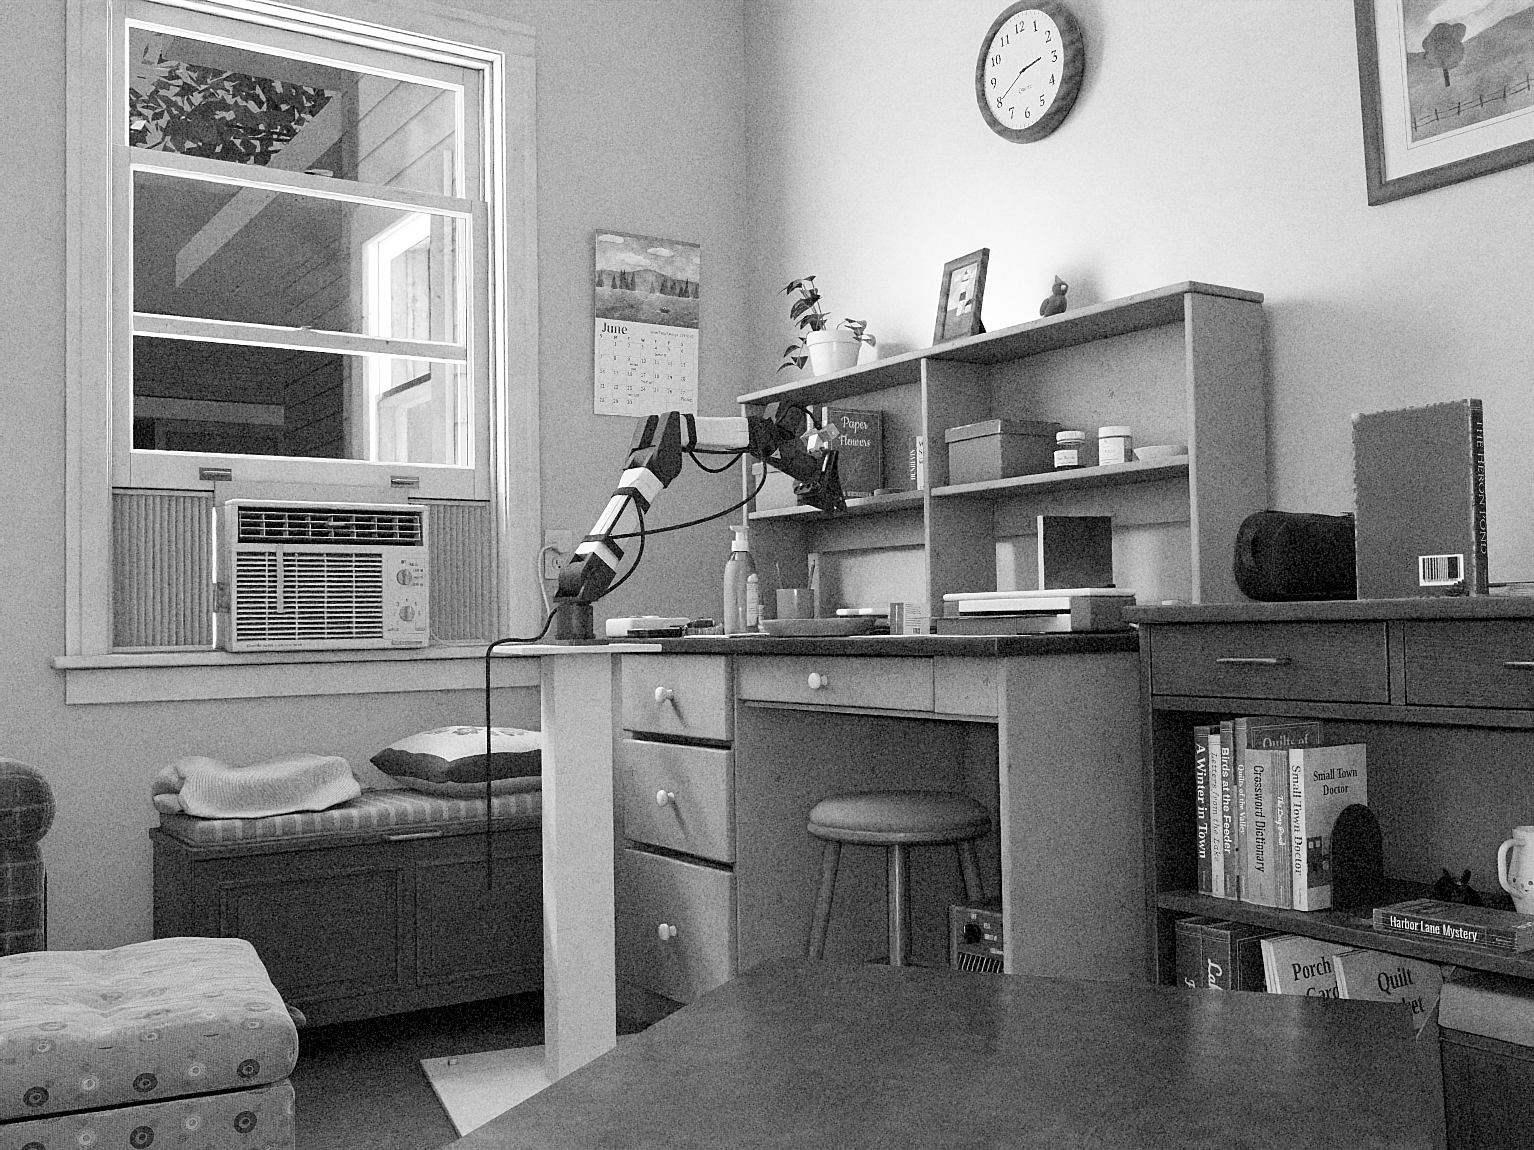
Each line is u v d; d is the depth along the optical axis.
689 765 2.689
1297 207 2.325
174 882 2.602
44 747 2.742
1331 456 2.271
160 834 2.669
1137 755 2.157
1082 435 2.541
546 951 2.507
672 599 3.507
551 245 3.366
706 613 3.558
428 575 3.087
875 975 1.406
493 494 3.306
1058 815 2.064
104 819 2.795
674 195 3.554
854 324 3.292
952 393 2.809
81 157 2.804
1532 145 1.998
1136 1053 1.140
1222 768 1.988
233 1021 1.491
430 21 3.209
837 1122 0.993
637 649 2.435
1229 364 2.292
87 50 2.819
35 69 2.779
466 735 2.836
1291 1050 1.141
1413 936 1.732
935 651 2.096
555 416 3.355
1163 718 2.054
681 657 2.716
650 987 2.805
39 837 1.912
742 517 3.627
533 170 3.328
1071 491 2.680
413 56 3.308
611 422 3.434
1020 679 2.034
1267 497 2.369
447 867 2.723
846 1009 1.284
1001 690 2.025
